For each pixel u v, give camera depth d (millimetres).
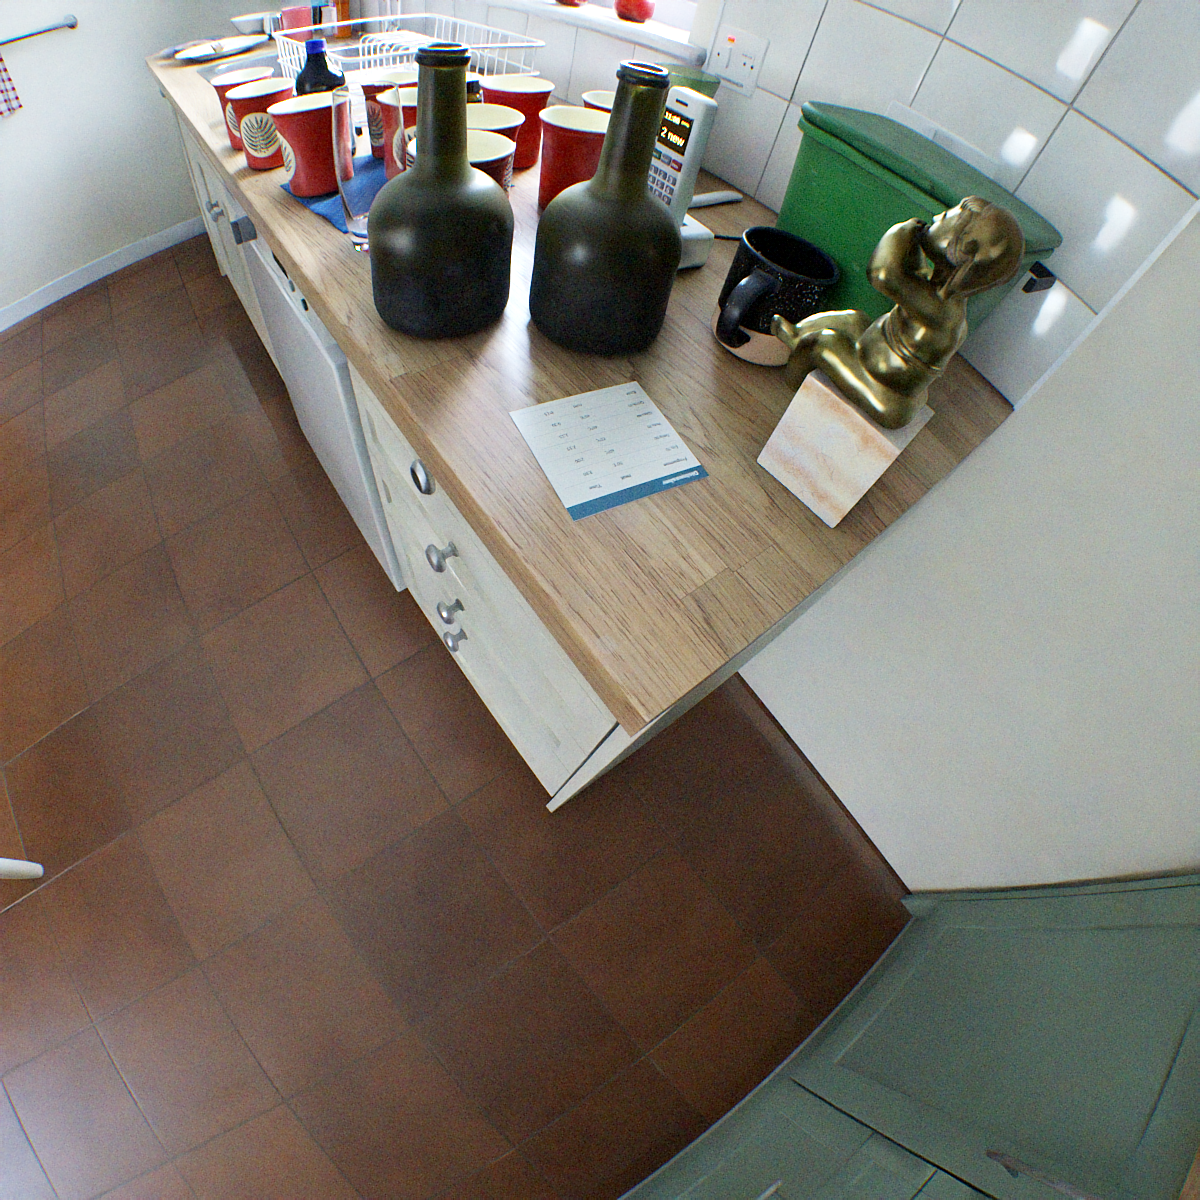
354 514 1148
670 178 415
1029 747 695
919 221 213
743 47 477
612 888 1060
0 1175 499
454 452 346
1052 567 558
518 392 378
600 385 393
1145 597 459
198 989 817
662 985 980
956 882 968
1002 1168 348
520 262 458
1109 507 461
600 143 431
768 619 326
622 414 381
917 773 945
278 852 980
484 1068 858
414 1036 866
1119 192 291
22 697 980
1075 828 659
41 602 1091
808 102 310
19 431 1304
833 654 1003
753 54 475
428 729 1149
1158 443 382
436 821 1068
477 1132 791
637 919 1036
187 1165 633
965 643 731
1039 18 247
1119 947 496
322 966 897
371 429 679
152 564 1198
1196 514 373
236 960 864
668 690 297
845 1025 829
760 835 1148
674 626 314
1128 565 466
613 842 1102
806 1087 730
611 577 322
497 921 998
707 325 452
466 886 1019
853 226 347
